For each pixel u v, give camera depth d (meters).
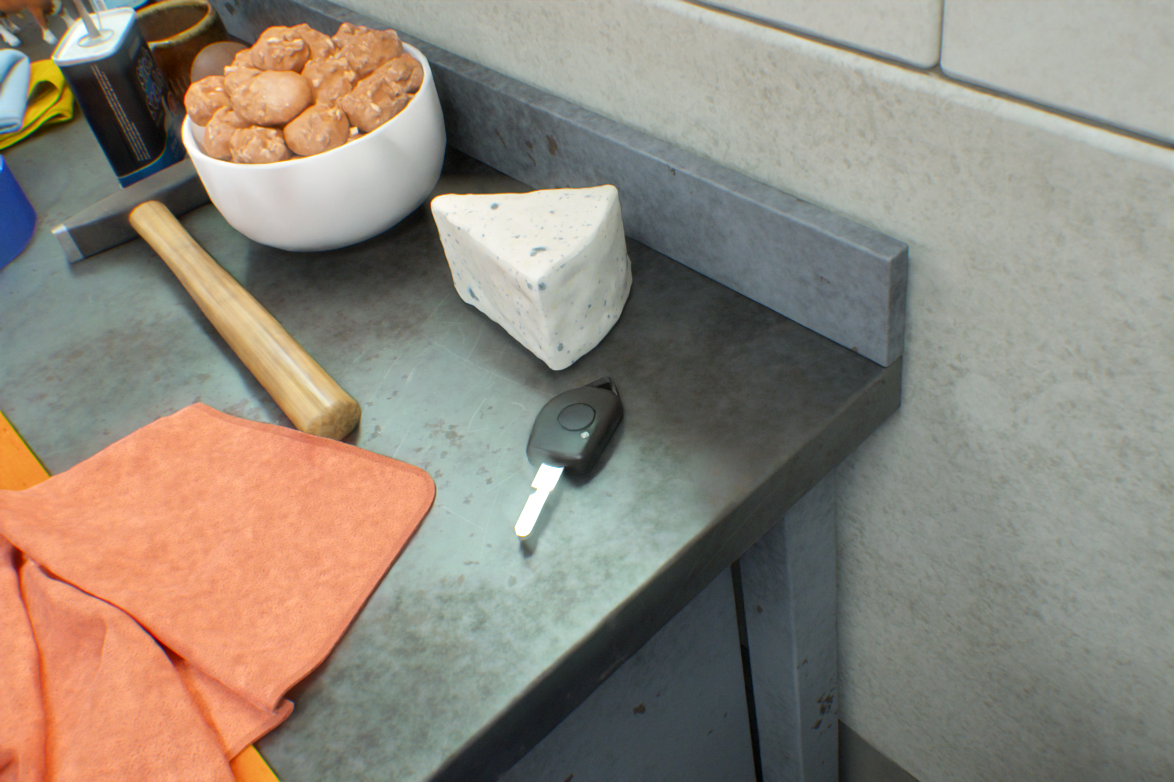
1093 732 0.648
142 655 0.471
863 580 0.749
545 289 0.555
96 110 0.765
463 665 0.470
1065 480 0.546
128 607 0.495
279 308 0.680
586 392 0.562
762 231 0.573
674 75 0.597
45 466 0.606
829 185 0.554
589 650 0.477
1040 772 0.717
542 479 0.530
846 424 0.555
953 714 0.759
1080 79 0.417
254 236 0.692
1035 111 0.444
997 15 0.428
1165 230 0.426
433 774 0.437
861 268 0.531
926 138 0.489
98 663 0.484
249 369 0.624
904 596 0.721
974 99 0.460
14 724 0.461
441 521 0.532
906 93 0.484
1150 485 0.506
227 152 0.665
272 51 0.680
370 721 0.458
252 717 0.463
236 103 0.651
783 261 0.574
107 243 0.755
